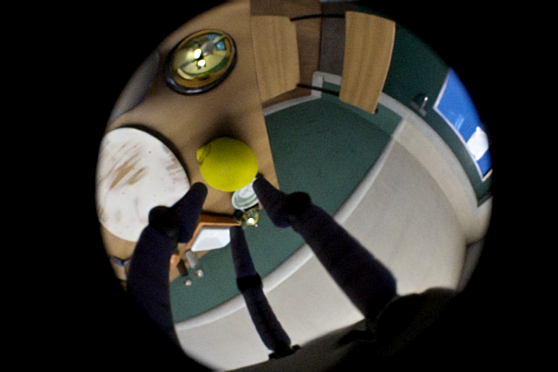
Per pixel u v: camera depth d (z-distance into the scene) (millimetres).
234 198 236
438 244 274
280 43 202
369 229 376
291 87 411
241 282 51
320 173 498
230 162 117
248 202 286
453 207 352
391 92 491
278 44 204
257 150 214
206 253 327
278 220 50
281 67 302
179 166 100
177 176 106
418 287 197
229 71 72
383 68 151
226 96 104
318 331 192
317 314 234
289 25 132
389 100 517
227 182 126
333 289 280
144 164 59
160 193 98
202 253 290
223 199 231
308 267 323
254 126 171
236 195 241
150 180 76
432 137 382
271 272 313
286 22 115
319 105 869
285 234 378
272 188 68
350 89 294
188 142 106
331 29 305
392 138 674
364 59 164
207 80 54
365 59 162
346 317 214
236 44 52
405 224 369
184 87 50
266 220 401
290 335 184
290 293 279
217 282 276
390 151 598
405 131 567
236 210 282
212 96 91
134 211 58
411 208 404
